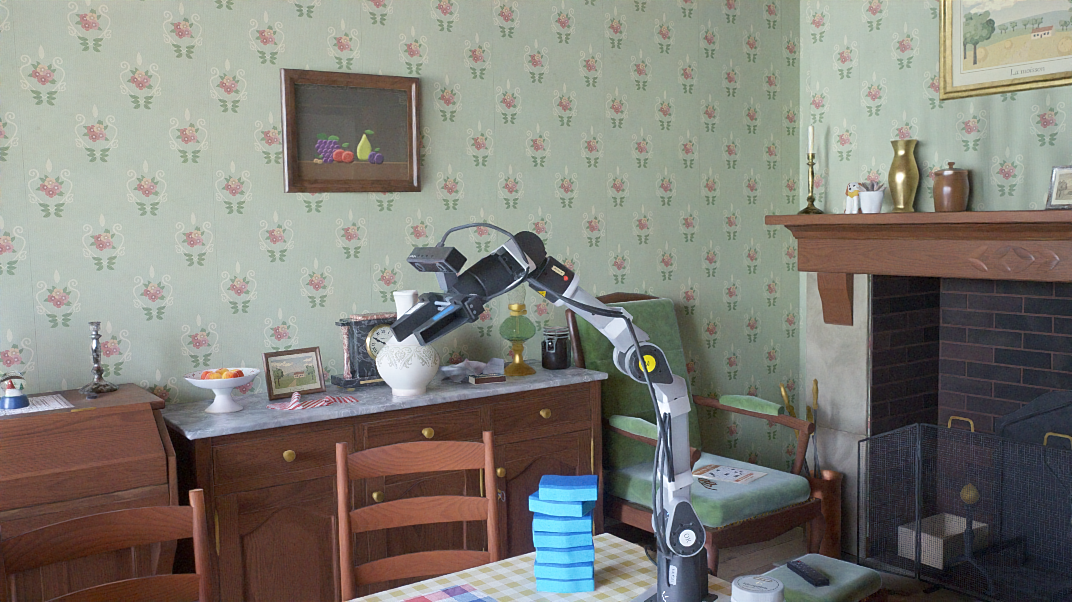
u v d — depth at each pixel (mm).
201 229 3029
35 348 2784
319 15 3204
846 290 3771
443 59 3477
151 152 2931
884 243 3606
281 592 2771
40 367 2795
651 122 4054
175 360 3009
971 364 3920
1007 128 3268
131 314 2927
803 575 3049
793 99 4543
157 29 2918
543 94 3734
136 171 2910
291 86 3138
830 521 3789
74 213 2820
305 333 3246
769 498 3341
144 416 2552
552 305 3821
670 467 1486
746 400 3738
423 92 3440
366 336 3170
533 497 1665
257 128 3110
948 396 4016
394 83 3342
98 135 2844
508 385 3177
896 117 3613
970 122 3375
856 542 3872
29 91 2734
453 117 3515
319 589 2838
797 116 4566
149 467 2463
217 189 3050
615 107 3939
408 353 2985
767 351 4550
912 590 3516
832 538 3797
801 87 4556
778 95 4483
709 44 4215
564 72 3784
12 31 2701
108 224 2874
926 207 3538
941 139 3469
